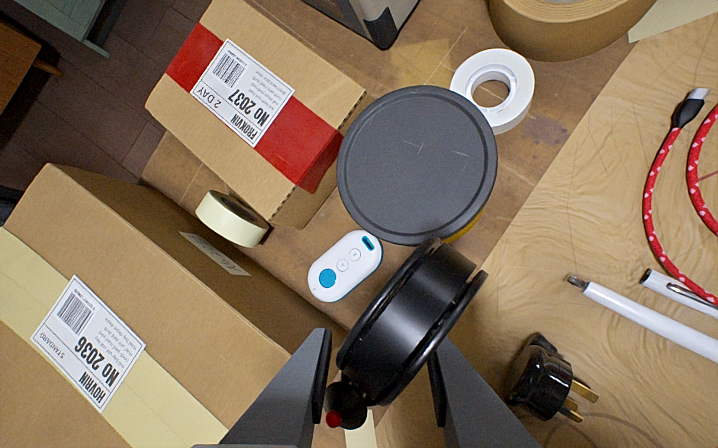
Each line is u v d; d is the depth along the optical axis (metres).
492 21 0.321
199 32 0.339
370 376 0.113
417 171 0.245
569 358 0.285
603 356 0.279
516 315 0.298
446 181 0.239
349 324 0.336
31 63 1.559
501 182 0.311
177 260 0.270
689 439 0.264
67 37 1.707
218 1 0.336
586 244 0.289
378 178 0.252
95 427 0.271
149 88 1.565
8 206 0.568
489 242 0.309
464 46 0.330
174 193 0.404
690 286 0.258
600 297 0.275
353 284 0.328
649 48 0.291
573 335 0.286
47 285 0.296
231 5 0.332
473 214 0.231
